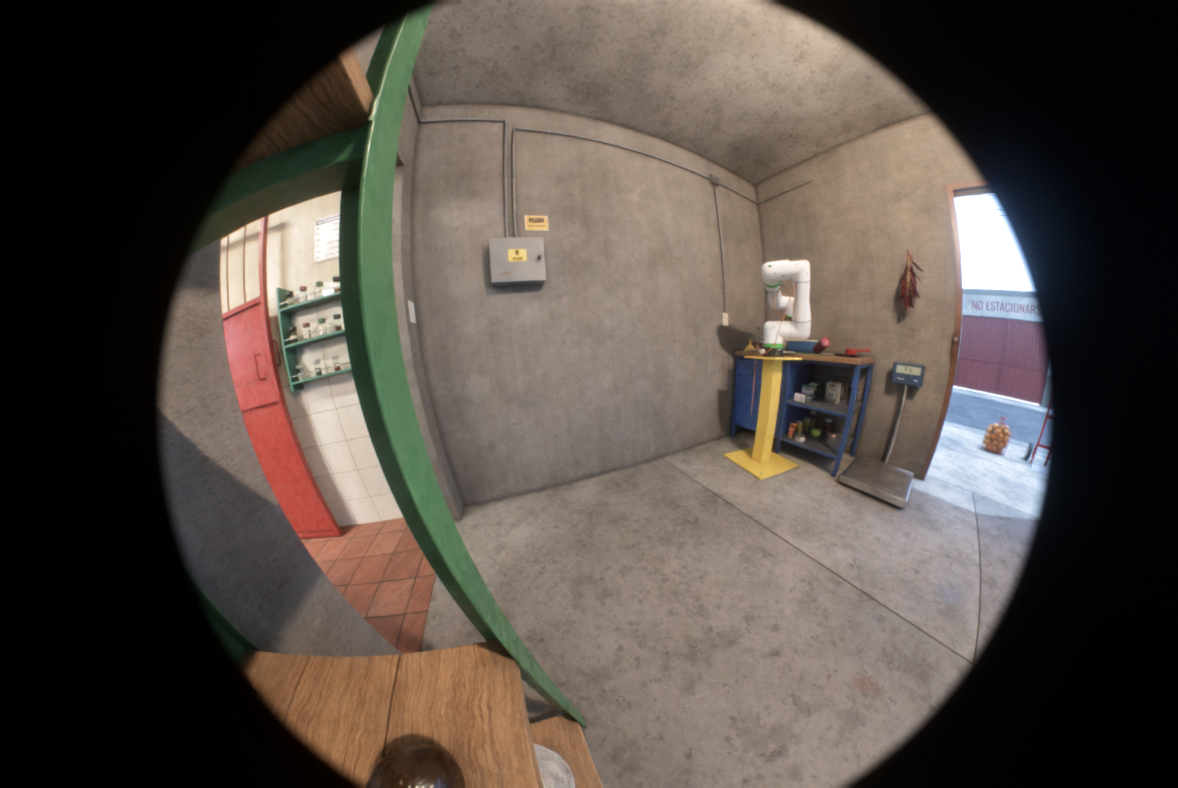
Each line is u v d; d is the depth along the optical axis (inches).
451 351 44.94
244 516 5.43
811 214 50.73
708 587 29.76
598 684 18.32
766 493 49.42
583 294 52.96
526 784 2.52
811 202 48.86
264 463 26.88
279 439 28.16
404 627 22.20
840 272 49.80
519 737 3.98
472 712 4.53
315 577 9.36
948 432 53.09
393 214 28.34
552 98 31.56
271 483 28.20
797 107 25.41
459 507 49.64
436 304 41.18
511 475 56.96
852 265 45.66
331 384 34.85
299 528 32.61
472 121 30.27
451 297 42.07
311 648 6.08
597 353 58.09
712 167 55.83
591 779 7.50
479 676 5.94
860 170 30.88
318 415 34.52
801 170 46.24
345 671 4.24
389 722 3.20
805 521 37.97
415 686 4.87
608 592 31.22
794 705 11.57
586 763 8.80
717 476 60.01
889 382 44.04
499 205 40.04
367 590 26.40
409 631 21.83
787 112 28.07
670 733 12.42
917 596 15.00
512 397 52.68
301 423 32.73
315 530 34.57
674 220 56.37
